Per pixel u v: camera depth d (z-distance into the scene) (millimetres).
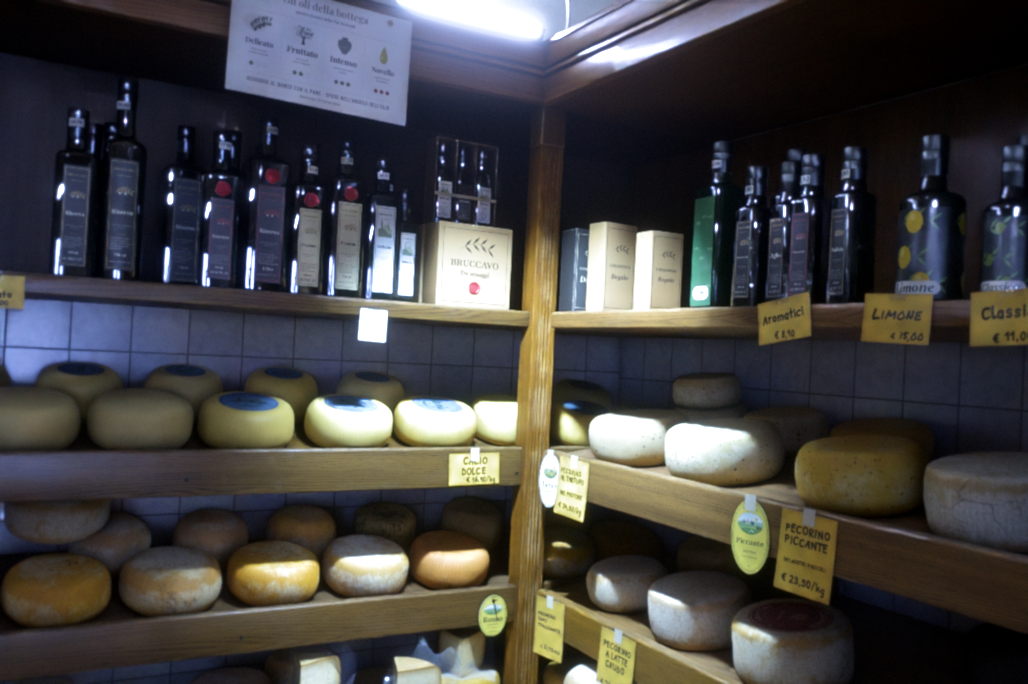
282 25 1434
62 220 1377
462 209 1757
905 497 1158
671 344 2073
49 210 1621
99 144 1503
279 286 1542
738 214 1351
